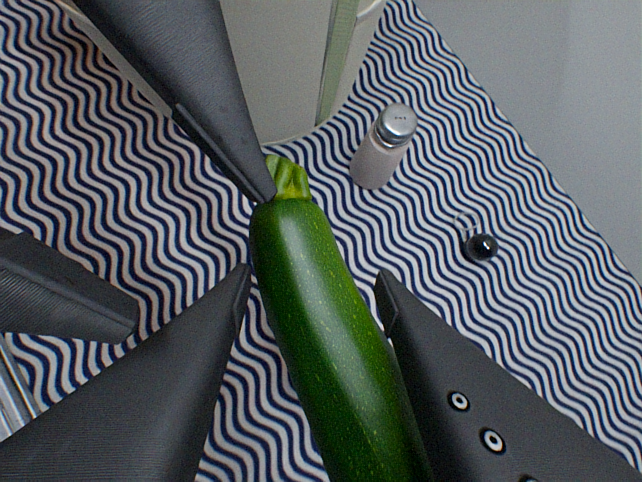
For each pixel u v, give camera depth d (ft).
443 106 1.256
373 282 1.056
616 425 1.052
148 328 0.936
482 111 1.275
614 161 1.024
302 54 0.693
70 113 1.054
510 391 0.201
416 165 1.179
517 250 1.153
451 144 1.220
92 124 1.055
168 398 0.171
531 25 1.012
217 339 0.220
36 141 1.018
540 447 0.168
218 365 0.214
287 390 0.947
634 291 1.177
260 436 0.910
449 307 1.070
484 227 1.157
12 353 0.877
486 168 1.216
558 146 1.159
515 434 0.173
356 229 1.091
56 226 0.967
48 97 1.056
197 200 1.042
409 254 1.095
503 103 1.256
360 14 0.688
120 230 0.989
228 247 1.020
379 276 0.331
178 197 1.036
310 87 0.845
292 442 0.917
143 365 0.189
